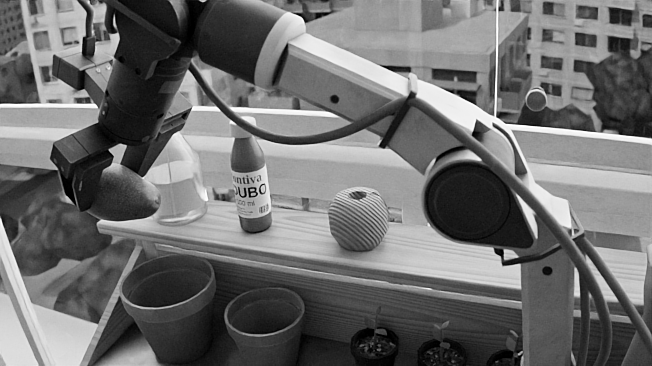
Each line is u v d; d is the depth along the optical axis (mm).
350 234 683
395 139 373
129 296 808
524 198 305
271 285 840
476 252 682
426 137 365
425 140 366
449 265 662
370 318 797
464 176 349
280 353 746
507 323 714
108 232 827
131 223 819
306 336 854
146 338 800
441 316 749
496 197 348
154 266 855
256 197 741
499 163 313
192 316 770
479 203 354
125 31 389
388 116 373
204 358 824
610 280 341
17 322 2328
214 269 871
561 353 409
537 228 370
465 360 689
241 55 377
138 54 397
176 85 443
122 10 365
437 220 370
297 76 379
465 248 692
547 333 405
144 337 874
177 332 772
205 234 773
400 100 354
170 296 873
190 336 787
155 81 424
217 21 374
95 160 461
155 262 854
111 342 857
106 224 823
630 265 623
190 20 381
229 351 835
